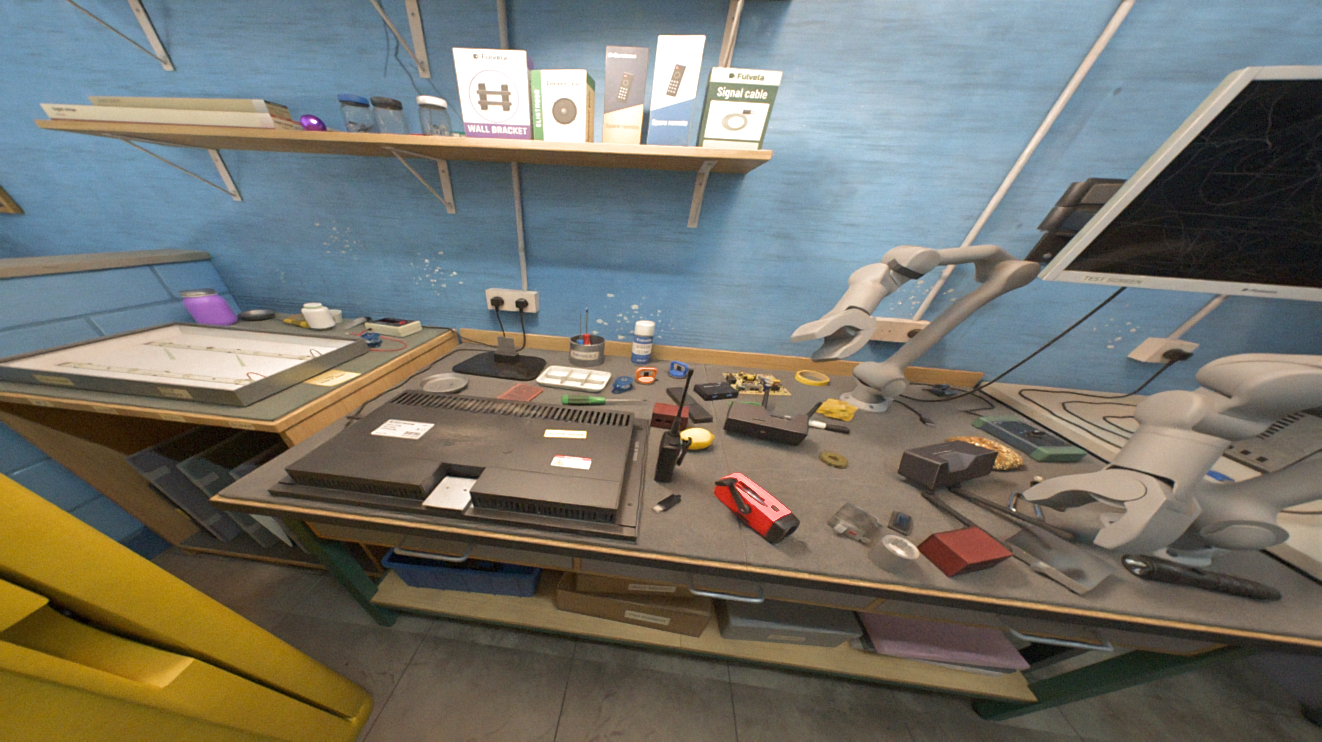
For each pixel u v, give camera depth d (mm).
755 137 669
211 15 775
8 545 289
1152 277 537
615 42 725
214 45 807
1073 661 992
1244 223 476
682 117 643
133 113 724
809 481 641
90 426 885
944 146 763
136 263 984
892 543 492
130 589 367
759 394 949
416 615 1013
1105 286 891
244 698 506
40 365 762
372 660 909
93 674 350
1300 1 595
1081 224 729
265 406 684
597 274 1028
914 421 862
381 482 515
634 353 1072
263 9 759
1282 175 440
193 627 429
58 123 736
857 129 763
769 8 671
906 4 648
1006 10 639
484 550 634
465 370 971
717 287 1010
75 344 804
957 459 614
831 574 476
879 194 830
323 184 966
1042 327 970
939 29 662
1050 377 1056
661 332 1119
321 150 850
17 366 734
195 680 441
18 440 849
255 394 685
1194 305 893
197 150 951
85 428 877
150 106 767
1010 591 464
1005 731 845
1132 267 536
